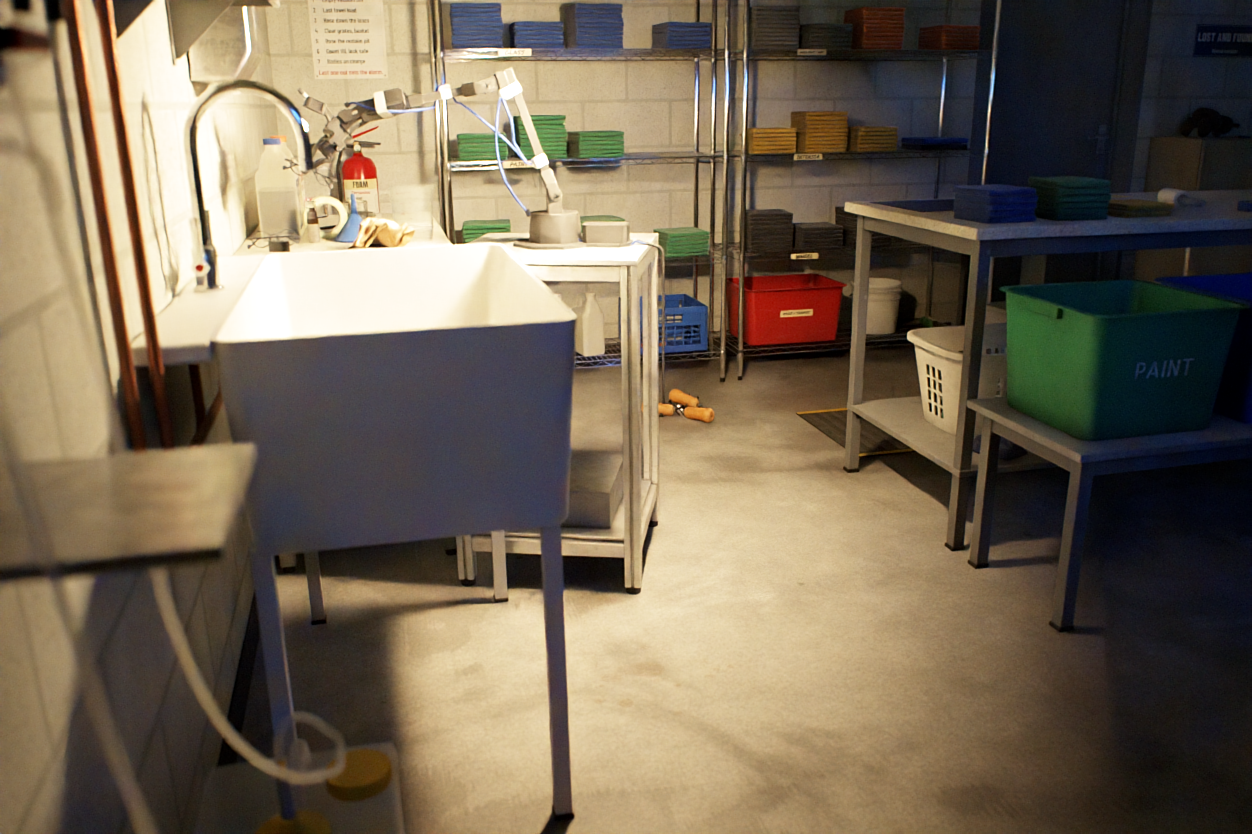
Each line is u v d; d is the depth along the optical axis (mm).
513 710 2138
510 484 1601
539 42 4037
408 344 1485
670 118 4664
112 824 1156
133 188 1294
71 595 1089
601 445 3784
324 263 2295
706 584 2686
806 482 3393
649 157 4252
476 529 1613
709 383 4595
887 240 4651
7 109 1013
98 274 1306
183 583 1662
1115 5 5205
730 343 4733
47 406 1064
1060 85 5259
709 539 2962
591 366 4456
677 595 2628
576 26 4067
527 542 2630
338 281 2311
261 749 2013
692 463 3585
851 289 4918
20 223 1026
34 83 1105
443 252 2353
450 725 2088
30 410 1012
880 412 3319
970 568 2755
